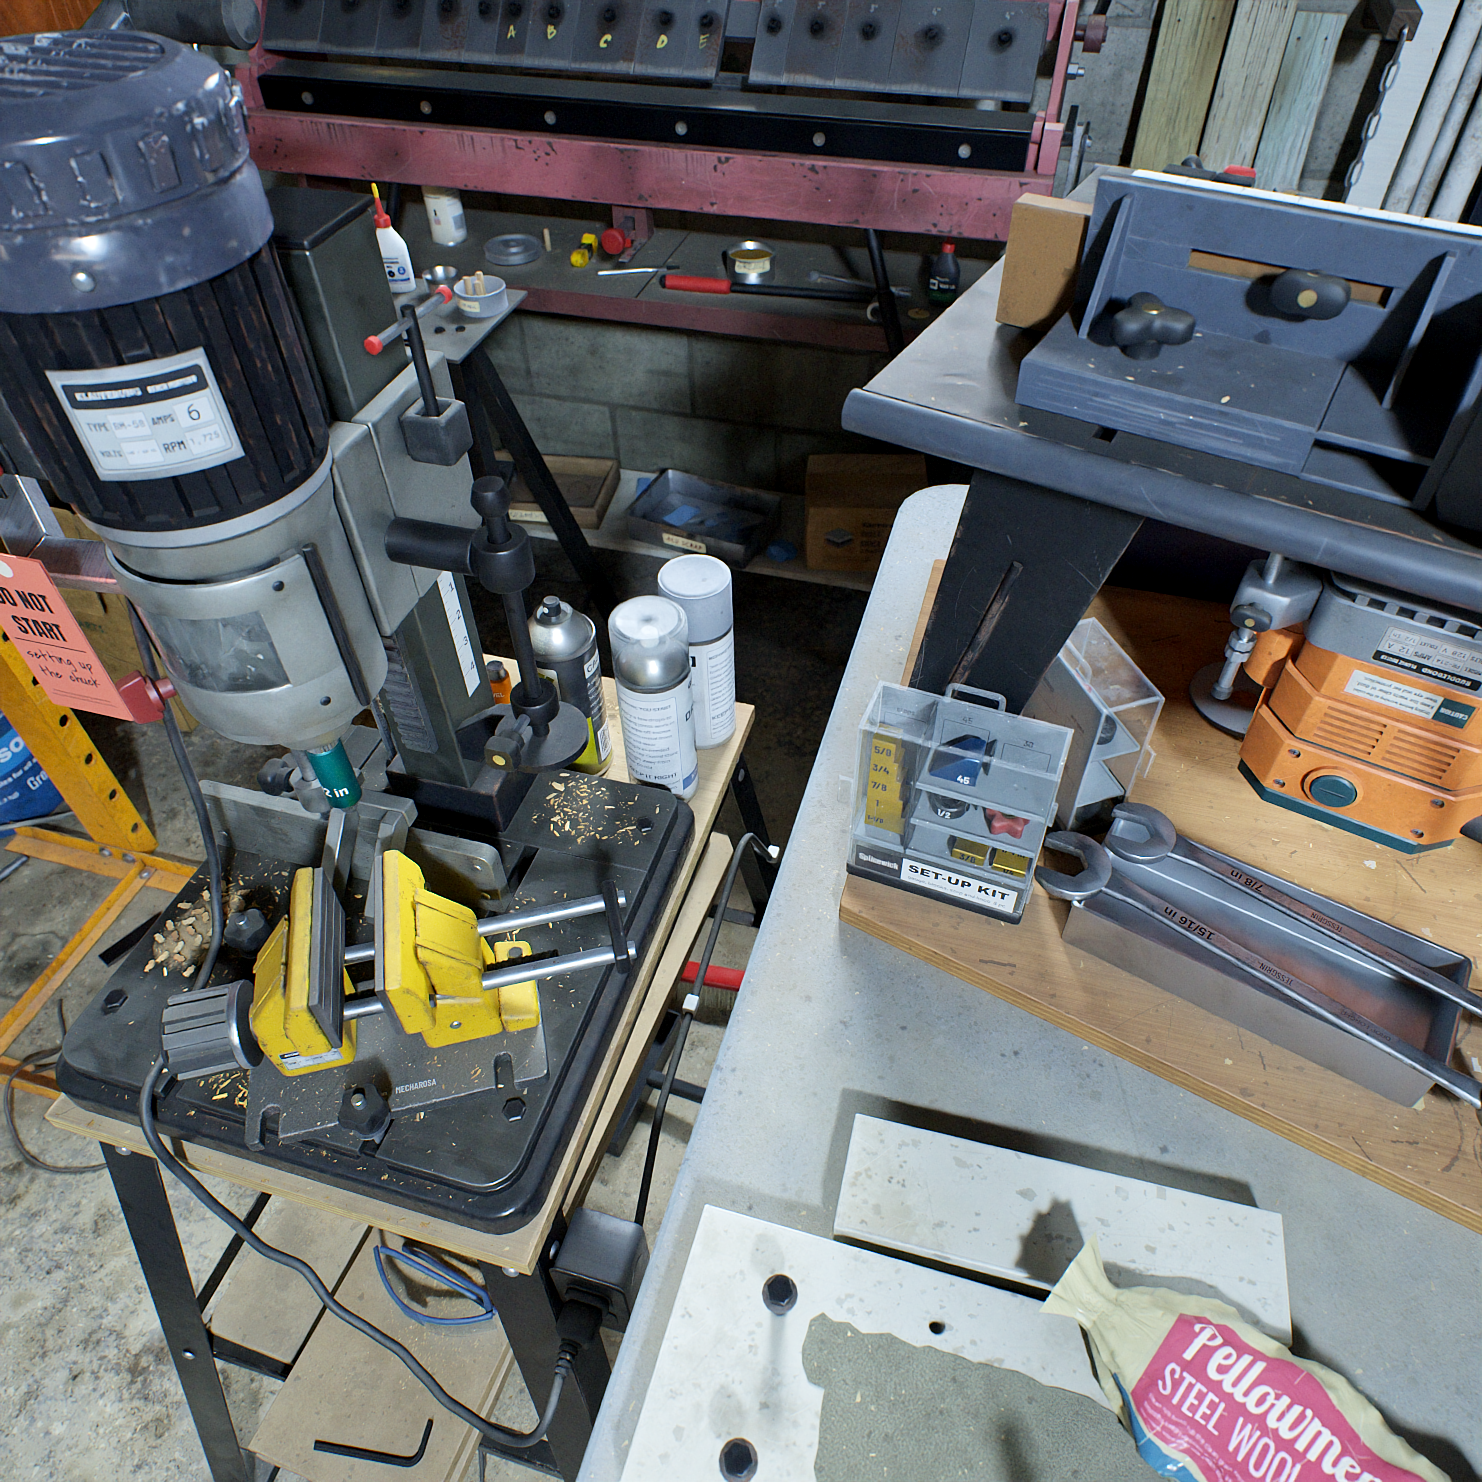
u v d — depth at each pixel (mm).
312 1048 665
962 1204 599
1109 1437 520
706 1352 549
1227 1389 512
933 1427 524
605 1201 1526
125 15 801
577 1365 839
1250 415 473
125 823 1893
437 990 698
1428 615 577
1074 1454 515
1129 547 980
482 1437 985
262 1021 675
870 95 1918
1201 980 672
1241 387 488
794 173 1584
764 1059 688
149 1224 900
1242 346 516
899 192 1562
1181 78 1720
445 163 1720
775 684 2276
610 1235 769
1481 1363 563
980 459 517
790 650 2352
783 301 1817
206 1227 1506
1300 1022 646
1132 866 767
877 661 954
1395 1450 497
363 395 628
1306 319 503
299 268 568
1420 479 466
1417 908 741
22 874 1943
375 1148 720
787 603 2467
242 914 791
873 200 1580
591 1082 784
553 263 1936
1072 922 707
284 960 671
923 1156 618
